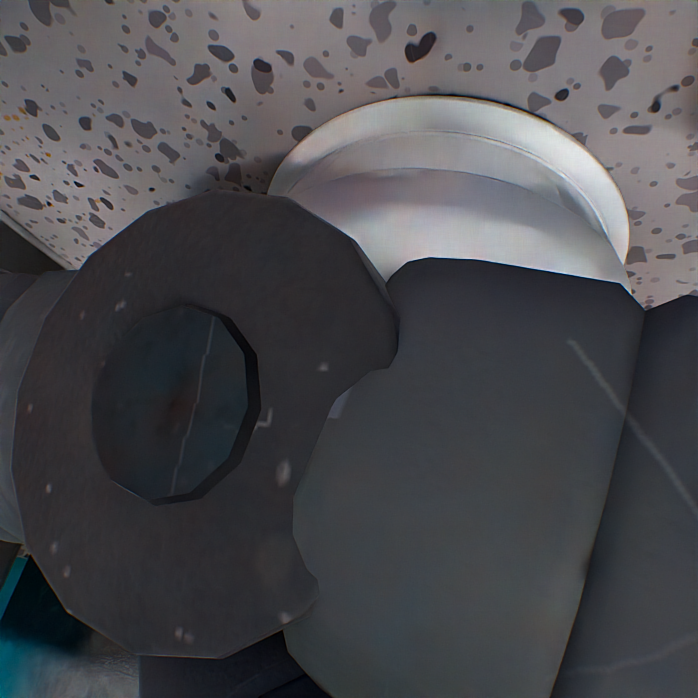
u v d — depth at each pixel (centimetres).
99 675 25.0
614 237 12.5
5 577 26.2
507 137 10.6
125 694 23.8
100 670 25.1
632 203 11.8
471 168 9.5
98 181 14.9
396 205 9.2
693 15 8.3
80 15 10.5
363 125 11.2
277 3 9.5
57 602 28.8
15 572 42.4
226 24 10.1
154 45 10.8
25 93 12.5
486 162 9.8
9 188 15.9
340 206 9.6
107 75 11.6
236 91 11.4
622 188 11.5
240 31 10.1
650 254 13.1
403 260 9.9
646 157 10.8
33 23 10.8
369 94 10.8
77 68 11.6
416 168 9.6
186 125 12.5
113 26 10.6
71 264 19.2
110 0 10.1
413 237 9.3
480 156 10.0
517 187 9.4
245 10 9.8
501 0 8.8
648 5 8.4
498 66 9.7
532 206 9.3
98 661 25.5
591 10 8.6
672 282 13.8
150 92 11.8
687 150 10.4
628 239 12.6
